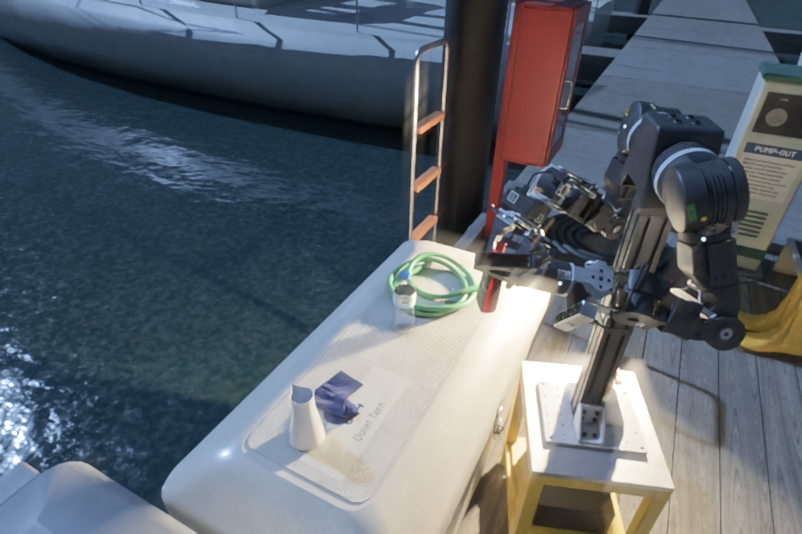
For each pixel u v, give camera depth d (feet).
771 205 8.209
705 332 2.603
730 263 2.539
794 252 8.277
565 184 3.282
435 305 4.653
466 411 3.740
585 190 3.627
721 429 6.082
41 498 2.112
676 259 9.274
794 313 6.803
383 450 3.345
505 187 11.161
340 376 3.876
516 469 5.003
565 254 9.114
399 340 4.244
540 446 3.980
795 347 6.965
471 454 3.595
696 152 2.593
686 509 5.219
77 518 2.044
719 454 5.820
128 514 2.083
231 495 3.131
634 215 3.188
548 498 4.398
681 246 2.652
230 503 3.116
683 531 5.024
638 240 3.169
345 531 2.910
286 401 3.669
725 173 2.385
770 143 7.801
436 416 3.609
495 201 9.204
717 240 2.482
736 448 5.860
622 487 3.778
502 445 5.813
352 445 3.368
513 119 7.875
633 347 7.257
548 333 7.465
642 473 3.803
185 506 3.196
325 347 4.161
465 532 4.960
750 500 5.321
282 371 3.985
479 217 9.957
